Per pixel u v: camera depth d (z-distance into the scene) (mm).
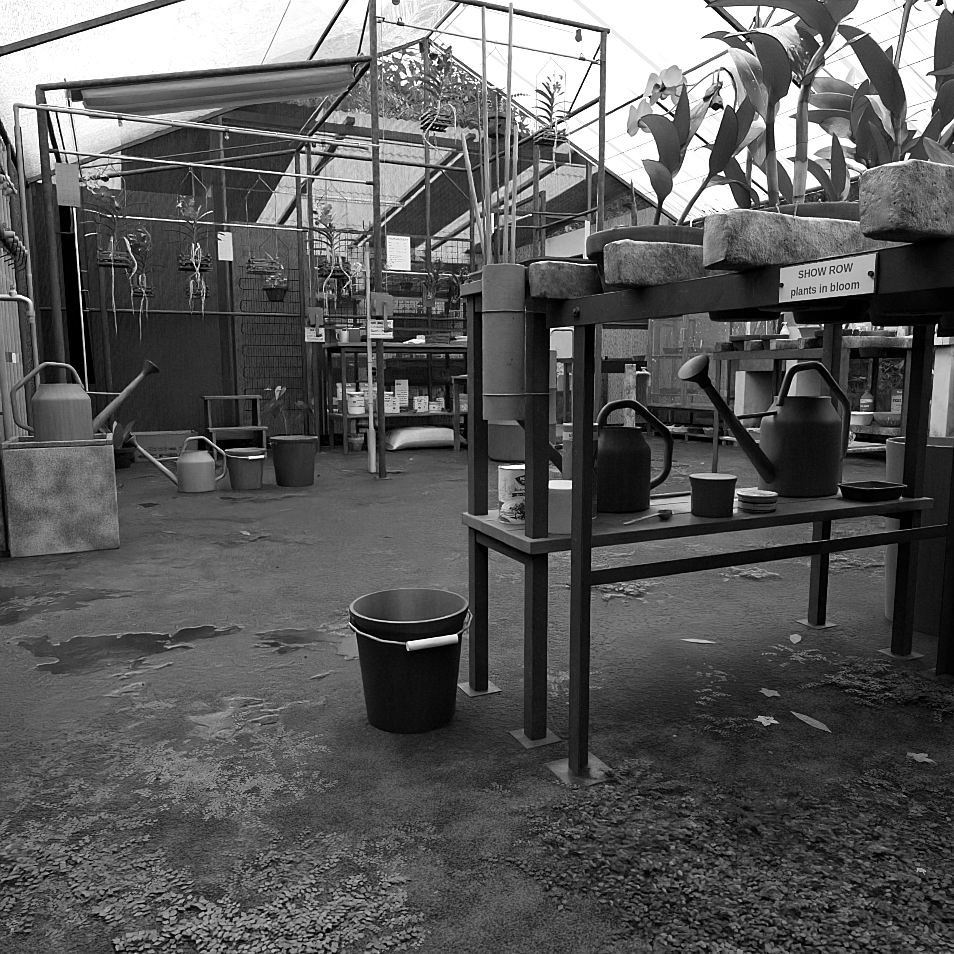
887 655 1747
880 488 1637
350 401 6182
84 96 3881
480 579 1531
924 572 1873
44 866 1013
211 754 1308
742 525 1466
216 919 899
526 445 1297
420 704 1368
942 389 4885
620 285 989
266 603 2162
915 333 1663
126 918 915
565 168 8067
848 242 855
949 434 4902
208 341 6244
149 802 1163
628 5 5311
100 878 988
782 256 819
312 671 1670
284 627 1958
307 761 1283
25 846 1056
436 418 7358
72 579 2415
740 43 1142
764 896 945
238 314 6241
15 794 1184
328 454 6047
